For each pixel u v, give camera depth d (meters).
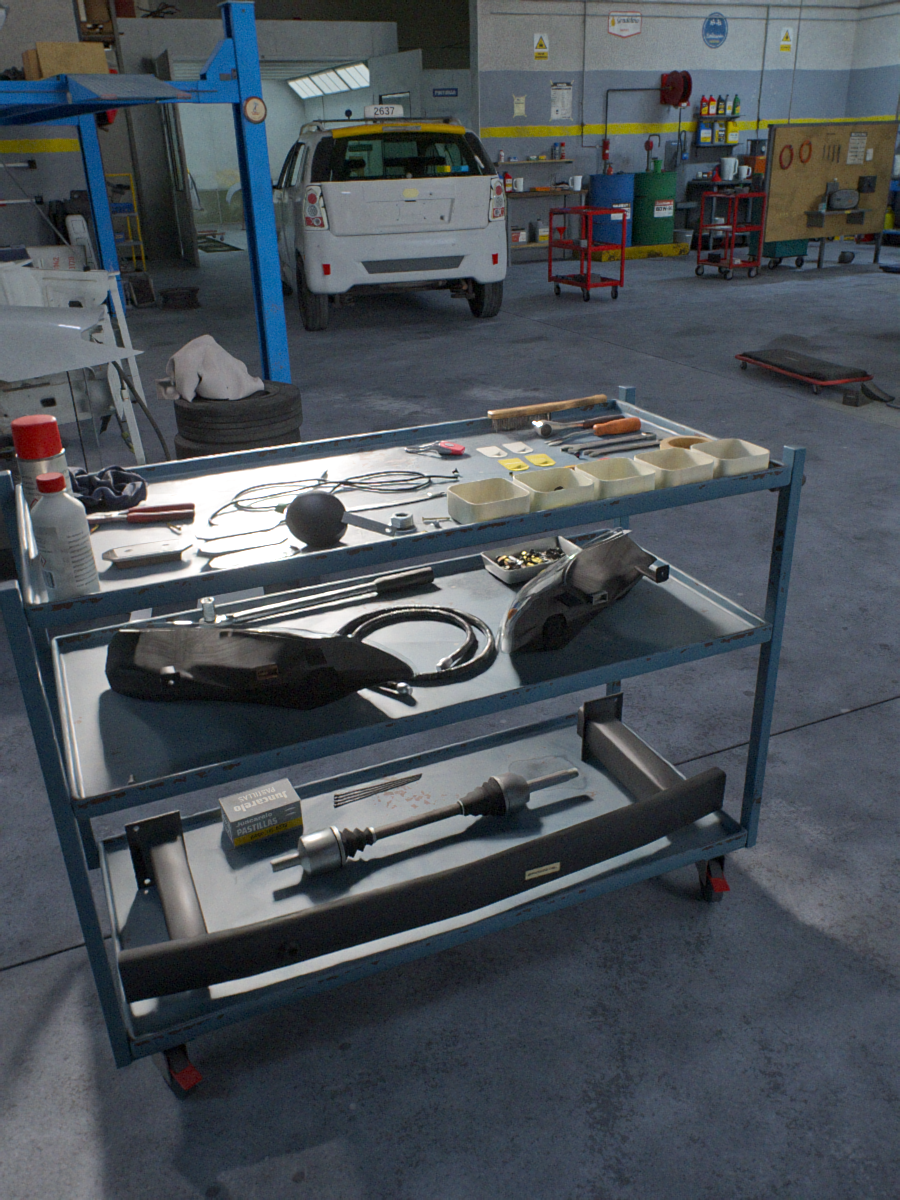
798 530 3.919
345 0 19.068
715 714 2.694
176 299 9.854
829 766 2.458
